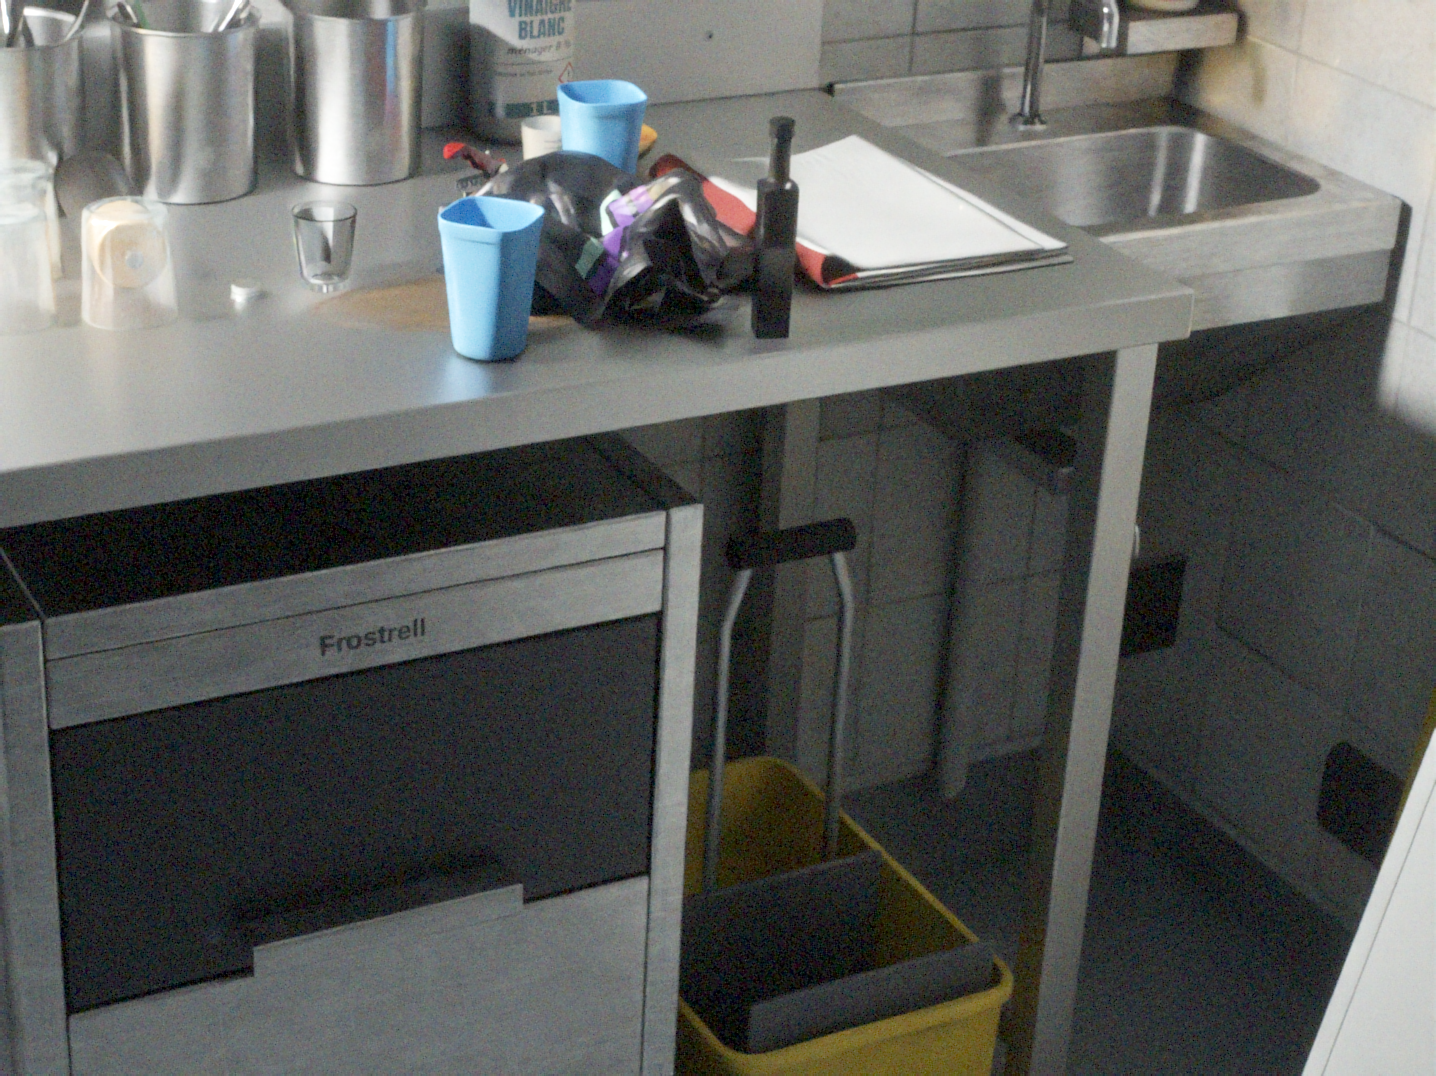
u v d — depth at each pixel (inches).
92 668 67.66
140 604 67.63
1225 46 104.66
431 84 91.28
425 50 90.68
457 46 91.18
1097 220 103.04
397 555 70.78
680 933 80.66
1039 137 101.09
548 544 72.74
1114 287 80.76
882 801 115.87
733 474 104.92
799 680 106.88
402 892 74.73
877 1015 89.14
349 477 75.11
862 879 95.61
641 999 80.96
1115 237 90.87
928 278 80.31
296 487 74.33
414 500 73.94
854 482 107.95
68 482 65.92
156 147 82.60
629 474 76.29
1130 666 117.07
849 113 96.07
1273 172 99.98
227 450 67.64
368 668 71.94
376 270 78.92
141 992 72.68
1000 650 115.43
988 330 77.73
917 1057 90.14
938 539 111.26
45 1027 71.27
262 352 72.66
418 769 73.77
